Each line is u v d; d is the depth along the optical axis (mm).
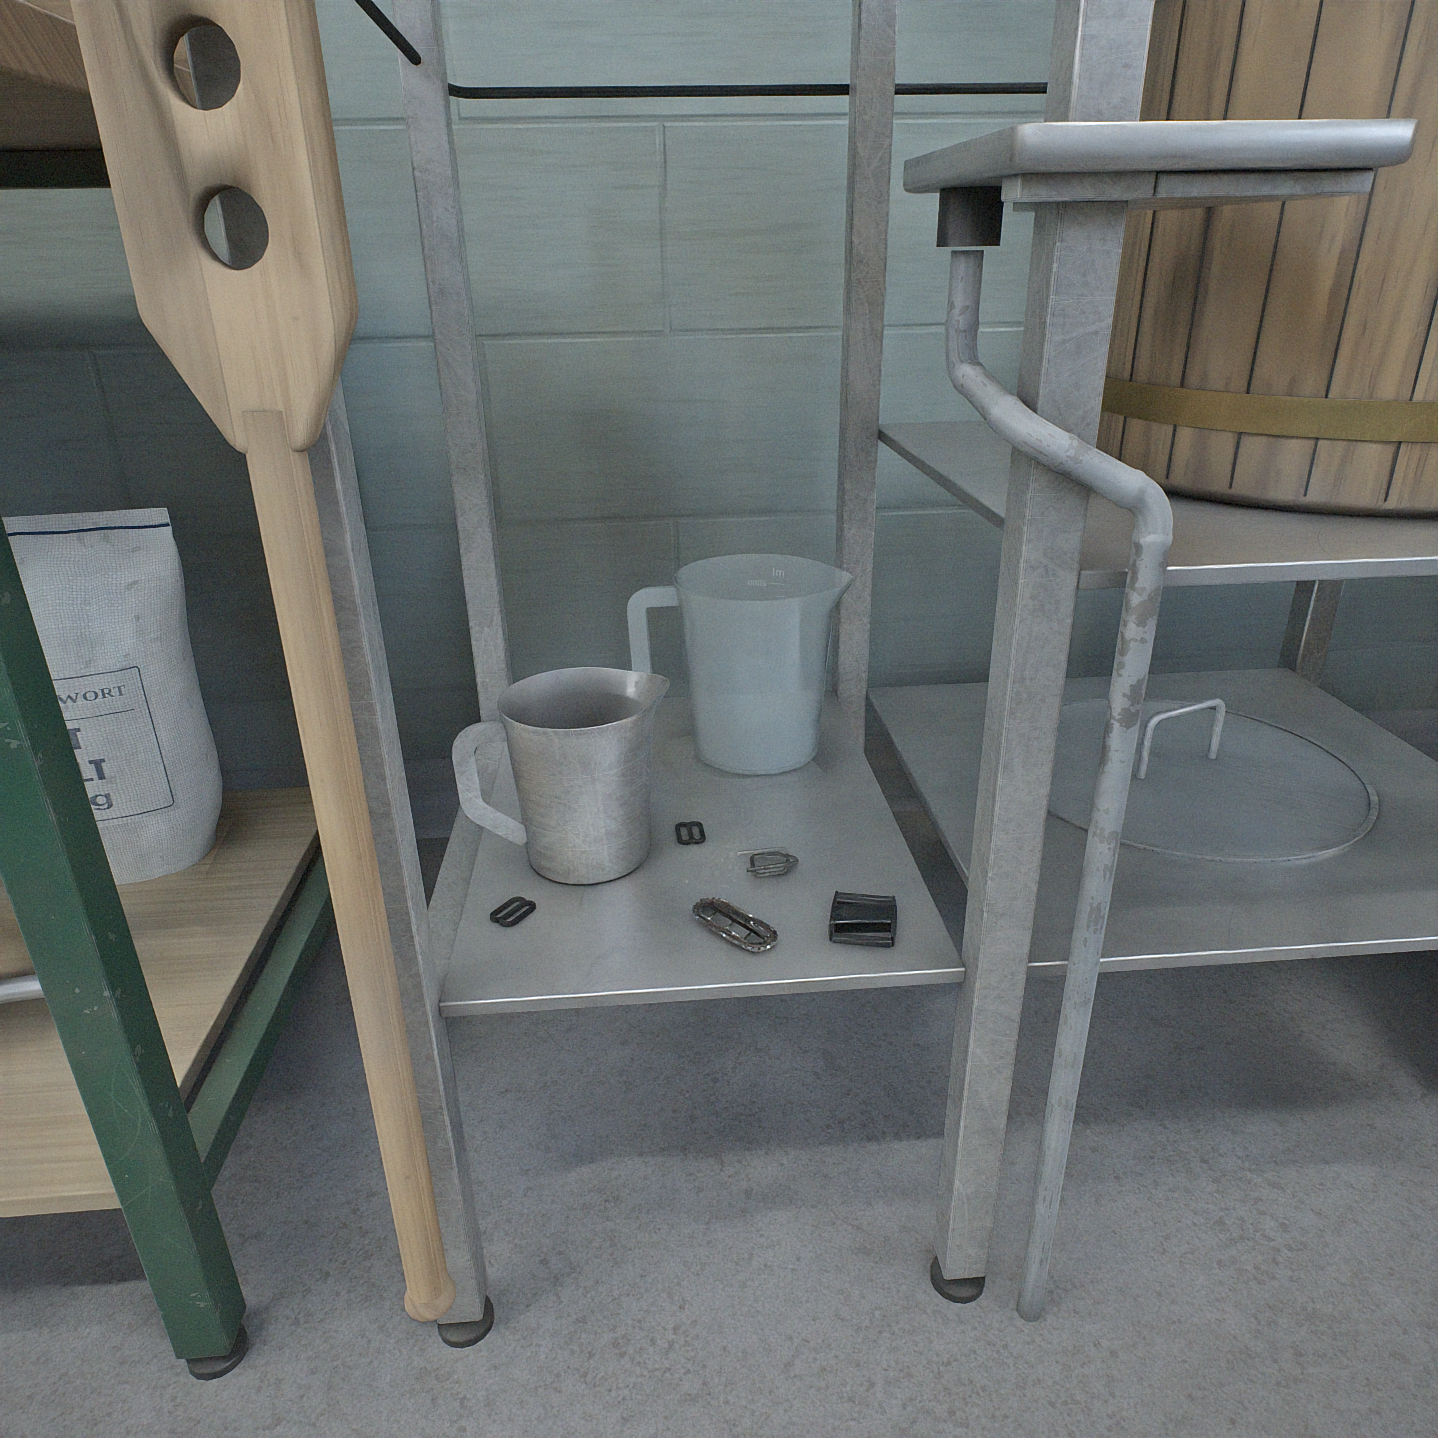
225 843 1119
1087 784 943
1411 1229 871
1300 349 648
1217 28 633
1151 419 731
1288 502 683
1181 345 700
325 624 507
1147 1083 1028
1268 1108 996
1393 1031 1089
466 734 767
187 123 420
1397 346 624
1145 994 1150
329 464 518
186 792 1037
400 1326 809
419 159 903
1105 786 609
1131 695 582
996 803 633
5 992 834
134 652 966
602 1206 907
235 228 471
